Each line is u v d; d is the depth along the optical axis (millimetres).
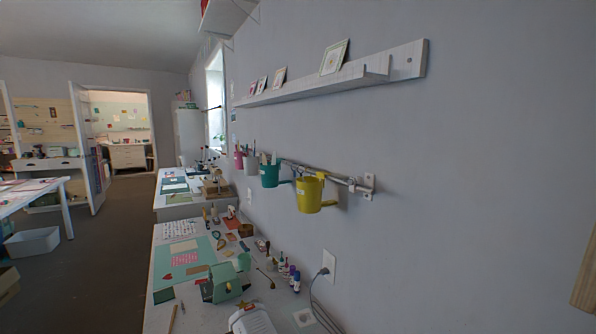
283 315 832
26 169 3385
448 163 439
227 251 1229
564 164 307
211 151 2764
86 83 3845
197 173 2580
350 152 675
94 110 5717
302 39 845
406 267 541
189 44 2841
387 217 577
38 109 3598
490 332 400
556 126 310
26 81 3499
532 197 338
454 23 408
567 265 312
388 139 554
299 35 861
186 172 2542
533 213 338
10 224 2741
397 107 525
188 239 1362
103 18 2129
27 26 2300
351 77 504
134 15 2069
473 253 414
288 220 1086
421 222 498
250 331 680
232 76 1723
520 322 362
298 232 1008
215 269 947
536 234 337
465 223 421
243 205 1768
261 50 1192
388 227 577
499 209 375
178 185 2160
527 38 327
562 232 313
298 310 854
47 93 3639
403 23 493
